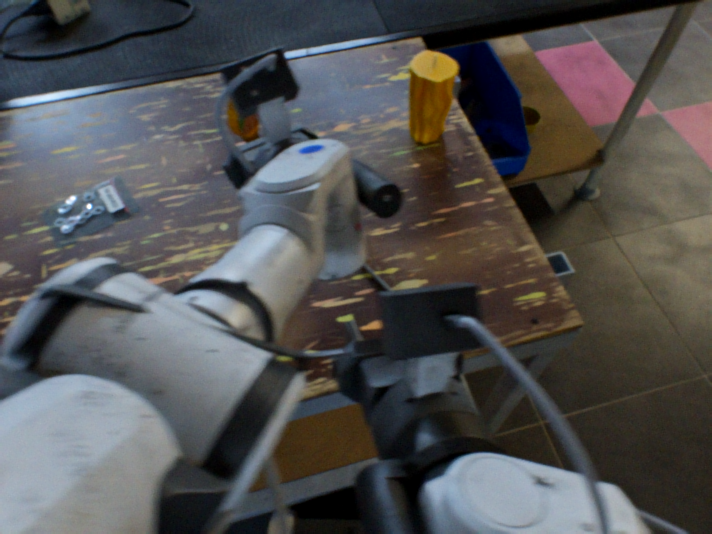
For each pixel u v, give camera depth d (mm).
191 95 908
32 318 227
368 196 468
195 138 848
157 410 225
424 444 345
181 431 225
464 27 1025
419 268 699
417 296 346
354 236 477
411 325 345
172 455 217
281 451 1151
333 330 650
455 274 693
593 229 1711
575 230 1710
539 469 309
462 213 750
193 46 1005
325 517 1249
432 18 1042
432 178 789
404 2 1076
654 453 1316
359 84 916
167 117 878
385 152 822
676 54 2218
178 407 226
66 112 889
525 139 1526
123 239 736
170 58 985
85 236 740
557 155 1652
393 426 374
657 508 1246
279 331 343
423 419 363
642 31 2315
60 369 226
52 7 1022
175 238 735
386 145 830
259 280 336
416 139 828
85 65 978
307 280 386
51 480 164
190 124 867
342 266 482
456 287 351
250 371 243
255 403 233
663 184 1814
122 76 957
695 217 1732
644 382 1419
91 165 818
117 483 182
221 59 980
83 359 226
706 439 1332
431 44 1037
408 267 701
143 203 772
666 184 1813
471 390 1416
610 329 1509
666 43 1302
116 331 231
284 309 350
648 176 1836
